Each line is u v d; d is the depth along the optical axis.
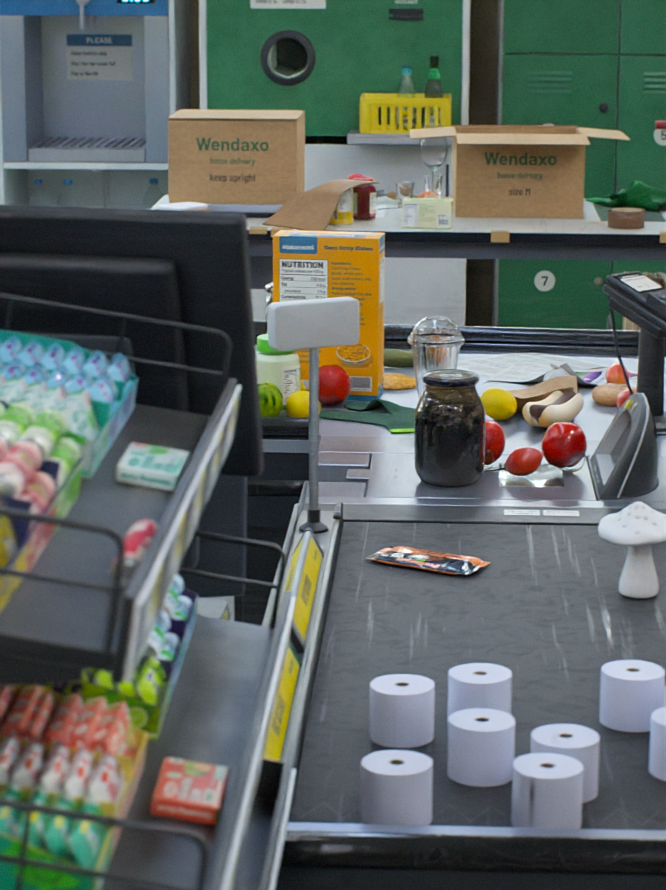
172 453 1.671
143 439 1.750
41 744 1.456
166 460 1.649
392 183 7.946
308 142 8.707
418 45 7.852
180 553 1.487
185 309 1.933
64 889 1.326
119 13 8.157
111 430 1.704
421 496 3.305
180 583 1.856
